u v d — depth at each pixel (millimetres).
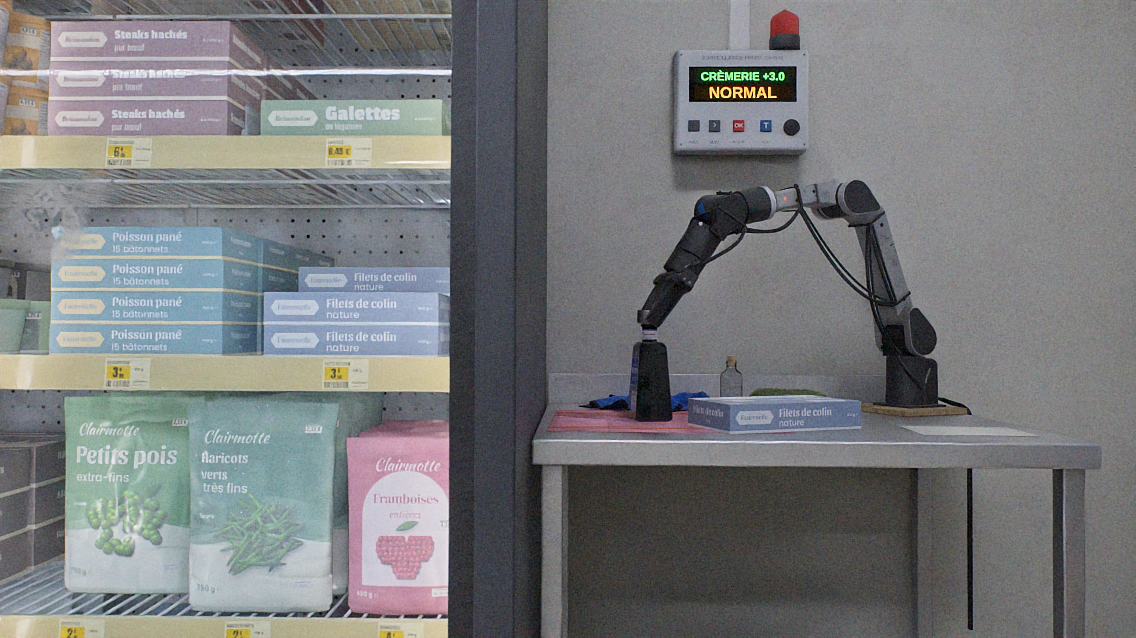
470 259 971
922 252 1799
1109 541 1782
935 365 1622
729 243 1808
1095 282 1791
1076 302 1791
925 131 1803
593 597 1802
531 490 1281
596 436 1240
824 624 1791
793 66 1749
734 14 1787
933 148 1802
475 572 965
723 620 1796
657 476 1803
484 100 973
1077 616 1205
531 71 1238
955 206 1800
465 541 966
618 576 1801
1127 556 1781
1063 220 1795
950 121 1803
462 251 972
